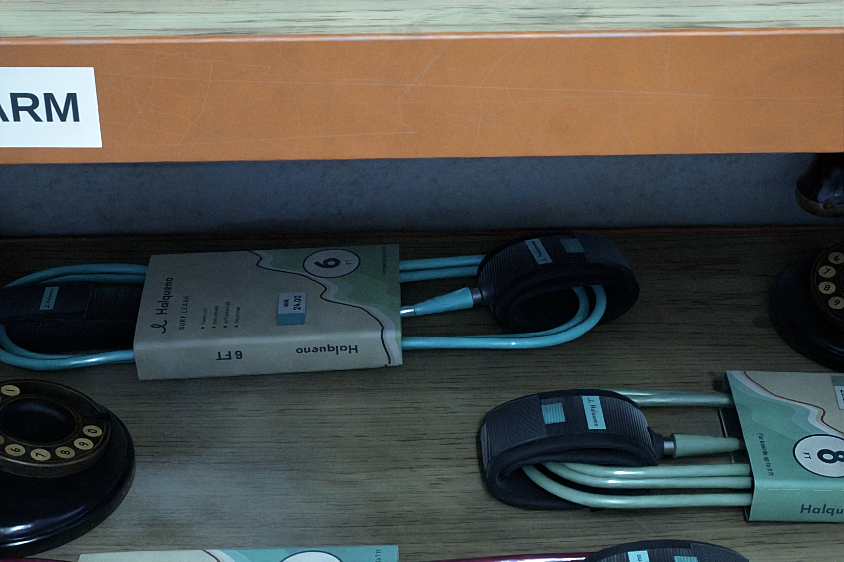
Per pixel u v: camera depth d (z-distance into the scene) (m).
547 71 0.543
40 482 0.897
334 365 1.011
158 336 1.004
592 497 0.884
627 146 0.559
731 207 1.170
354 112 0.550
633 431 0.900
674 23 0.546
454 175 1.151
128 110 0.547
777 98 0.550
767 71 0.545
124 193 1.153
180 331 1.007
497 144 0.557
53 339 1.052
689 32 0.537
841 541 0.889
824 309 1.021
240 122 0.551
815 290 1.032
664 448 0.914
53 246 1.150
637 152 0.560
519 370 1.023
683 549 0.809
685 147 0.560
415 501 0.918
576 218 1.172
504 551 0.884
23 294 1.047
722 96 0.549
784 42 0.539
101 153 0.556
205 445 0.962
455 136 0.555
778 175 1.156
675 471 0.889
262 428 0.975
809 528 0.898
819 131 0.557
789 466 0.889
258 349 1.002
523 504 0.901
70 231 1.169
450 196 1.160
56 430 0.925
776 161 1.150
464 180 1.153
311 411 0.989
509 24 0.546
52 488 0.895
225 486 0.930
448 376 1.018
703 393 0.963
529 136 0.556
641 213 1.171
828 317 1.022
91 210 1.160
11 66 0.537
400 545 0.888
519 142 0.557
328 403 0.995
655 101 0.550
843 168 1.062
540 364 1.028
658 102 0.550
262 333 1.002
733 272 1.118
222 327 1.009
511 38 0.536
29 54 0.535
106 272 1.089
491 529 0.898
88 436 0.915
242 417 0.984
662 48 0.539
